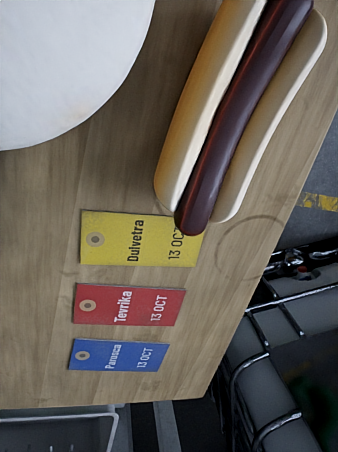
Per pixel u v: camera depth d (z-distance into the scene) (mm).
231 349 1116
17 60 69
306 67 147
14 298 237
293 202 246
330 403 804
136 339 293
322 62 192
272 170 226
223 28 136
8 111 80
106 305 258
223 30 136
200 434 2381
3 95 75
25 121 85
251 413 944
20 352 270
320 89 201
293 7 129
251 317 1135
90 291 247
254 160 172
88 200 208
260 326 1112
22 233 210
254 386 952
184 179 168
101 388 324
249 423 925
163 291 264
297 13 131
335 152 1253
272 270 1376
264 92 161
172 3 158
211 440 2491
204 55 146
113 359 298
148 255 240
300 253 1430
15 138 90
